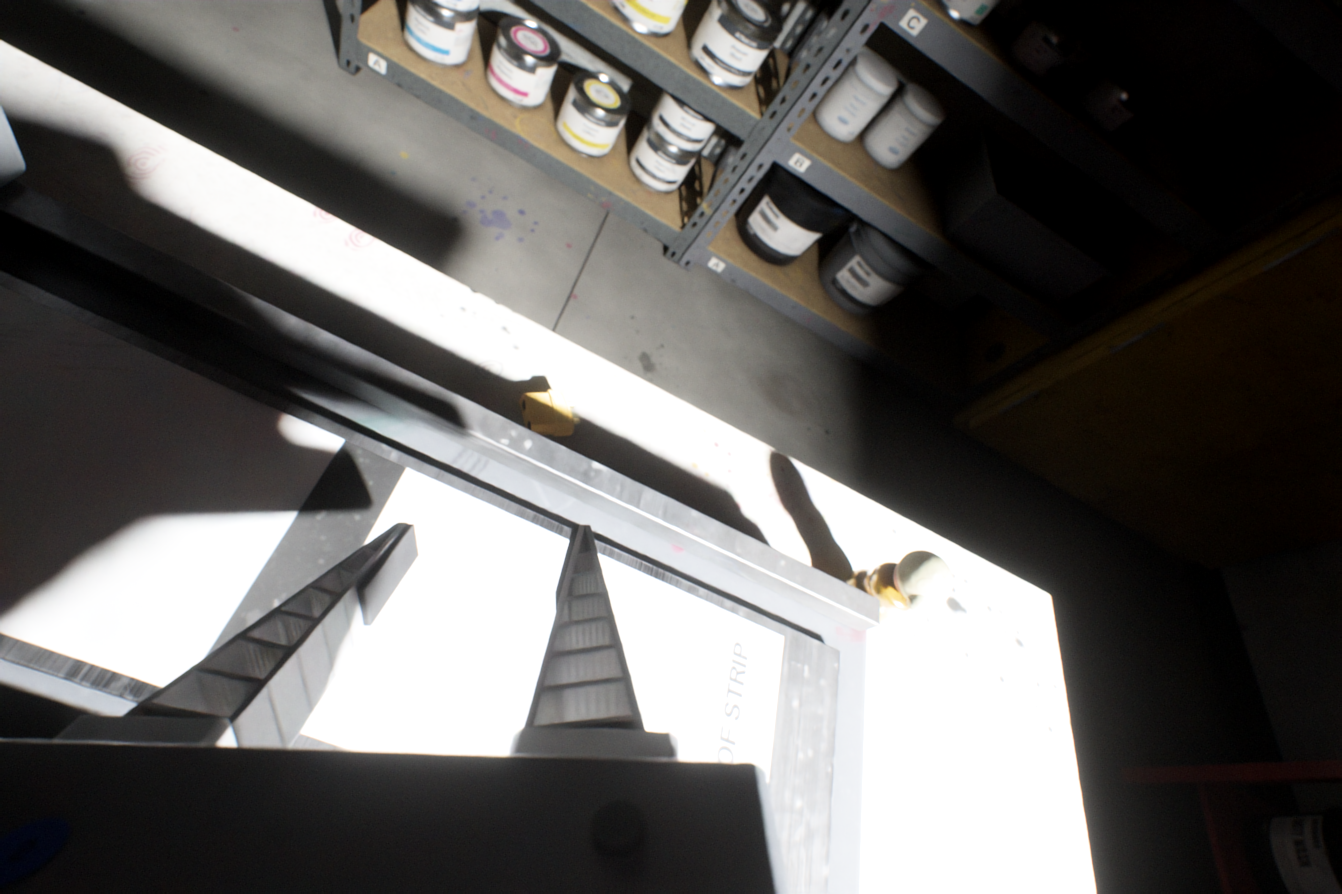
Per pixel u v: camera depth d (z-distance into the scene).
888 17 1.211
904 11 1.198
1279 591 1.973
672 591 0.230
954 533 1.778
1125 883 1.470
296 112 1.441
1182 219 1.368
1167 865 1.554
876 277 1.747
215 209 0.271
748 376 1.702
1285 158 1.392
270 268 0.270
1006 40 1.319
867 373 1.946
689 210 1.758
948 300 2.107
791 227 1.686
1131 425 1.739
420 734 0.175
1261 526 1.922
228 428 0.189
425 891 0.065
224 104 1.366
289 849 0.069
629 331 1.585
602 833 0.068
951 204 1.591
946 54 1.236
